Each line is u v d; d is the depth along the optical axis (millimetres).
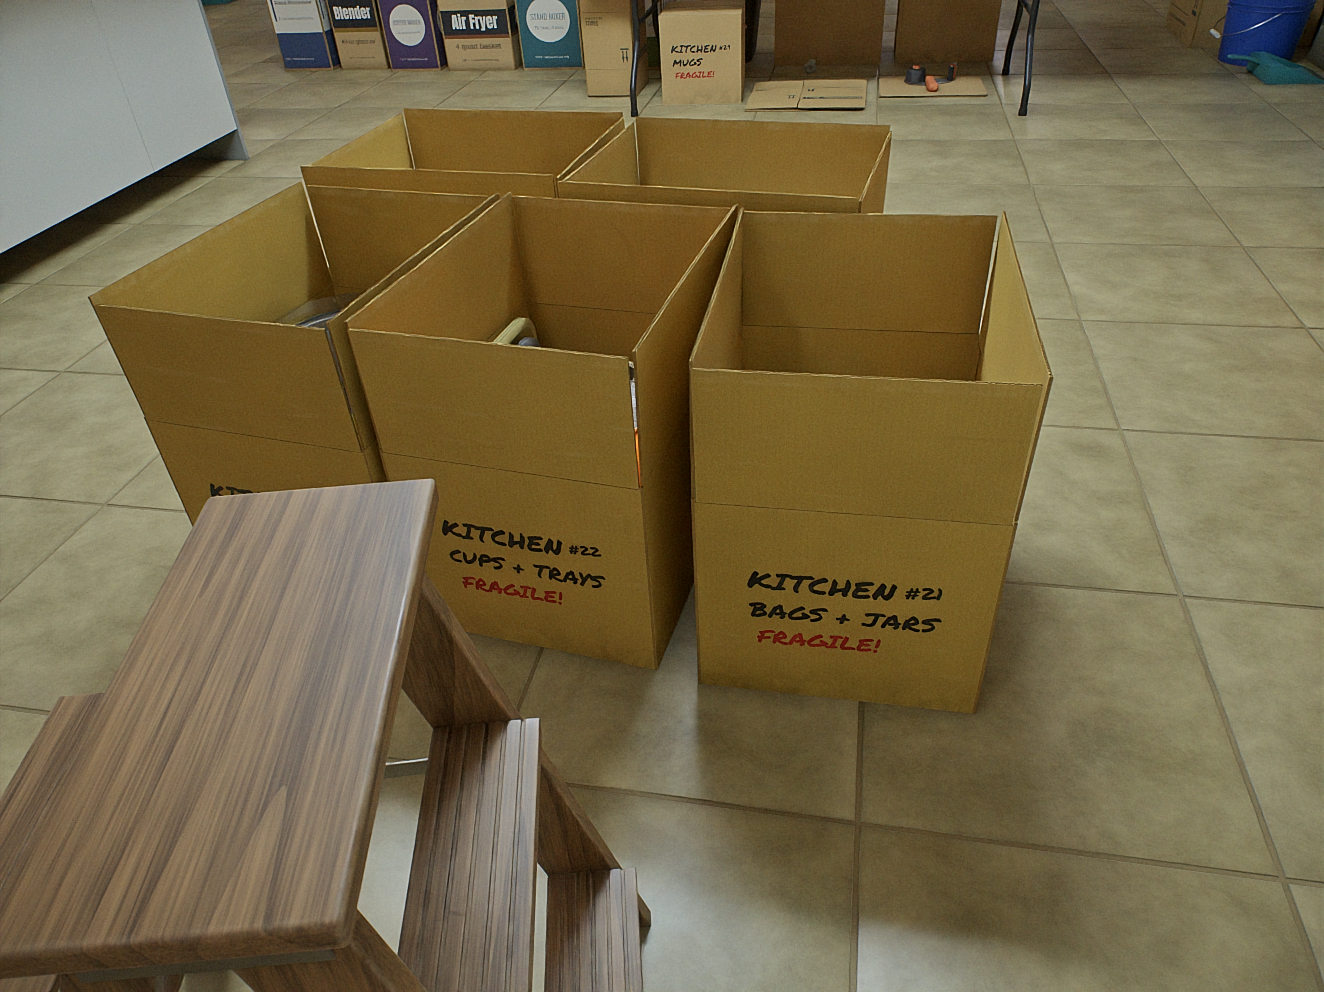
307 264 1596
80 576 1540
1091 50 4089
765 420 1005
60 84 2610
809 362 1470
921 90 3673
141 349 1233
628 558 1193
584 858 905
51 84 2581
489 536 1249
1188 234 2419
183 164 3437
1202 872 1022
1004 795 1113
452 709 745
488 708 748
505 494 1193
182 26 3059
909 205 2694
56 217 2630
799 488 1052
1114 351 1951
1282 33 3622
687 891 1037
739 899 1026
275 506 638
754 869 1054
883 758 1165
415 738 1230
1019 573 1422
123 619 1449
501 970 595
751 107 3603
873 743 1184
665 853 1076
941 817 1094
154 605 563
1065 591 1385
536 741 740
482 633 1376
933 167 2950
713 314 1107
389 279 1215
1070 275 2259
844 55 4097
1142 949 958
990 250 1313
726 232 1320
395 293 1193
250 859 420
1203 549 1443
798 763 1166
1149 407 1772
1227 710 1194
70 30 2629
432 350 1089
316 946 400
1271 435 1677
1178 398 1792
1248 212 2516
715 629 1212
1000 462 981
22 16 2476
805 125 1631
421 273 1244
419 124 1875
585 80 4148
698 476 1069
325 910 398
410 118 1874
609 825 1109
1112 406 1786
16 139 2486
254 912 399
